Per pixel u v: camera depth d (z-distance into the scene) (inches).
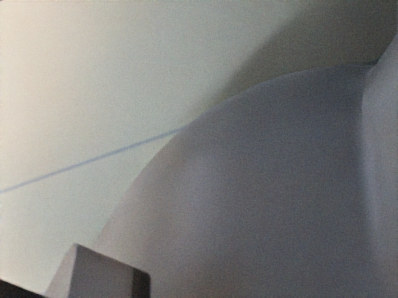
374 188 3.98
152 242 4.35
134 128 6.70
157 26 6.13
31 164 6.93
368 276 3.62
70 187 7.09
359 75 4.87
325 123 4.41
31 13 6.07
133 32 6.16
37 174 7.00
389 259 3.60
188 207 4.35
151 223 4.47
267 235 3.94
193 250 4.09
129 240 4.54
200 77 6.40
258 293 3.70
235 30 6.15
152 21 6.10
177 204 4.43
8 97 6.52
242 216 4.10
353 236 3.80
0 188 7.10
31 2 6.01
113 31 6.16
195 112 6.60
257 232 3.97
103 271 3.22
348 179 4.07
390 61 4.44
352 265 3.68
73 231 7.40
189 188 4.46
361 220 3.86
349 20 6.09
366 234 3.80
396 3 6.00
